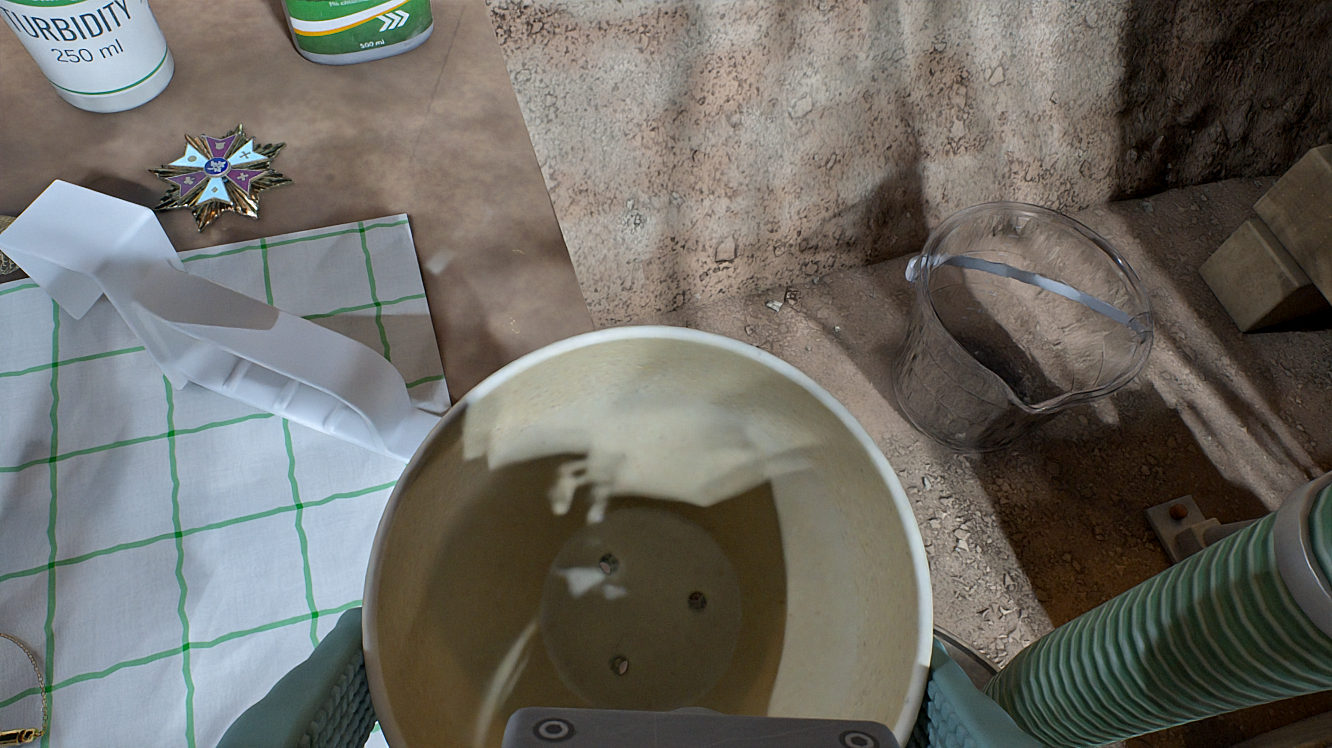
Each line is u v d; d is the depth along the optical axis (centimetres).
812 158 134.1
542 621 21.2
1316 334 149.1
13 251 32.6
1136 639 37.2
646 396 18.9
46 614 33.9
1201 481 131.6
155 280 34.6
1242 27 153.2
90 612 34.1
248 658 33.9
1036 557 122.5
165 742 32.1
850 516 17.8
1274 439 137.0
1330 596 27.5
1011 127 145.5
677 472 21.2
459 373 41.3
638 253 130.0
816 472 18.3
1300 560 28.3
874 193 140.5
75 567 34.9
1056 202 153.8
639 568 21.8
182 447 38.0
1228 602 31.9
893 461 127.7
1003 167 147.1
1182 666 34.8
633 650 21.2
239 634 34.3
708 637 21.4
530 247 45.6
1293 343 147.5
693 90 124.2
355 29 48.6
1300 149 168.2
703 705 20.6
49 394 38.5
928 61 137.4
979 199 147.5
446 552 17.8
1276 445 136.4
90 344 39.9
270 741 11.7
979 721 13.6
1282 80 160.6
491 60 52.3
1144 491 129.7
